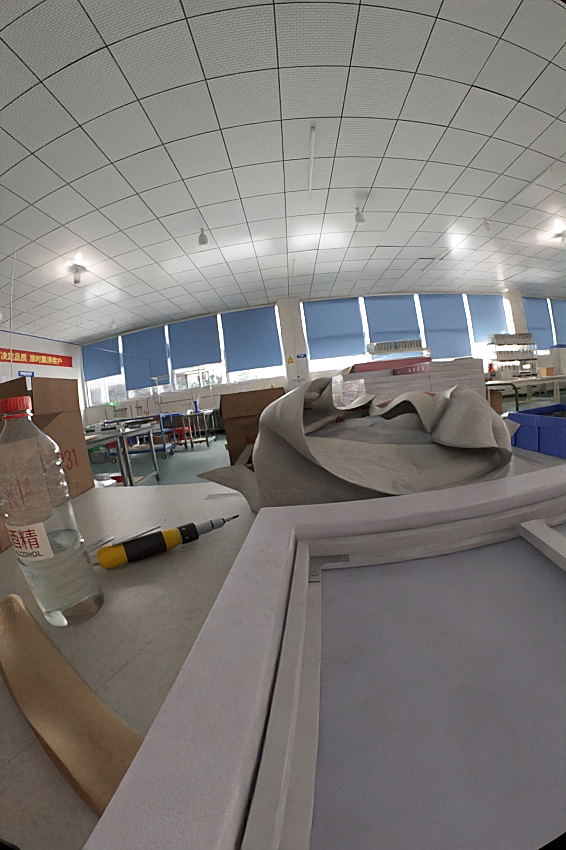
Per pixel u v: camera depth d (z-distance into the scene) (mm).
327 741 101
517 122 1277
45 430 677
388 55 972
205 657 141
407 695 123
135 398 8375
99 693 156
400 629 186
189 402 8203
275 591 208
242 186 2763
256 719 97
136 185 2346
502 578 204
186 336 7954
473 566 238
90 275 4107
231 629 168
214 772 64
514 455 642
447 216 3418
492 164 2038
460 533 282
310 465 524
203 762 69
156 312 6933
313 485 504
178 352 8016
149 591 328
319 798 63
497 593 188
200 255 4397
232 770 65
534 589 172
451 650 149
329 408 651
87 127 1353
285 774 71
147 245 3700
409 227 3882
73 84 871
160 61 947
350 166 2486
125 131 1558
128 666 196
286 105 1595
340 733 106
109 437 2445
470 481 444
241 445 3454
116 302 5635
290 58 1084
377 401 1886
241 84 1321
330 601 241
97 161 1802
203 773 63
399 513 313
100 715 127
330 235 4199
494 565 227
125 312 6403
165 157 2041
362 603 230
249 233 3925
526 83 776
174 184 2503
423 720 100
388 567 278
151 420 5730
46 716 108
